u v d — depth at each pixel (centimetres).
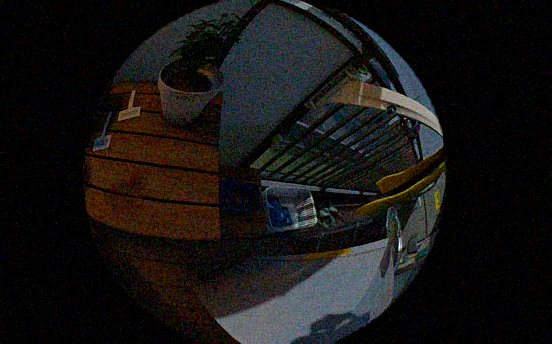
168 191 23.1
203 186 26.8
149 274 58.9
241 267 81.3
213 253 87.4
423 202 183.1
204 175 27.7
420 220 181.2
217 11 17.3
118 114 20.6
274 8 18.8
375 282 23.7
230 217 62.4
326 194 158.7
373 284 23.0
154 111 26.4
